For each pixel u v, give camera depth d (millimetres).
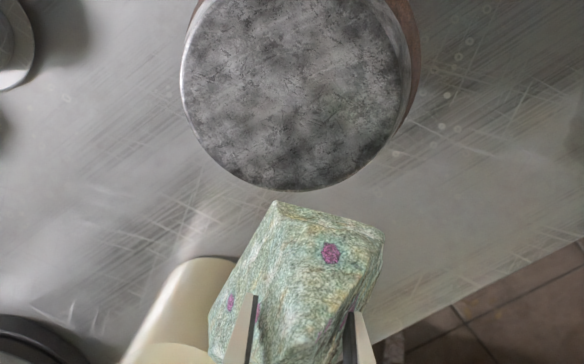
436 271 586
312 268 248
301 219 283
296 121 355
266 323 251
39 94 570
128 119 568
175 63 541
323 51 340
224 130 361
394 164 550
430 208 562
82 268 641
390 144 543
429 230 571
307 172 364
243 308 247
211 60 349
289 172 365
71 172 598
